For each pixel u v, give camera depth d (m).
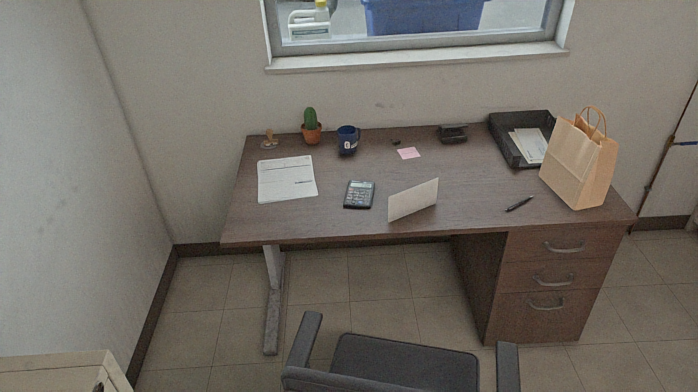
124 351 1.937
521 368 1.994
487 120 2.146
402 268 2.461
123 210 1.993
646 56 1.992
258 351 2.108
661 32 1.932
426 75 1.999
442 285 2.361
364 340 1.593
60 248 1.549
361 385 0.909
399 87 2.028
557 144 1.679
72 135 1.654
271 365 2.051
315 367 2.034
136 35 1.850
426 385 1.454
